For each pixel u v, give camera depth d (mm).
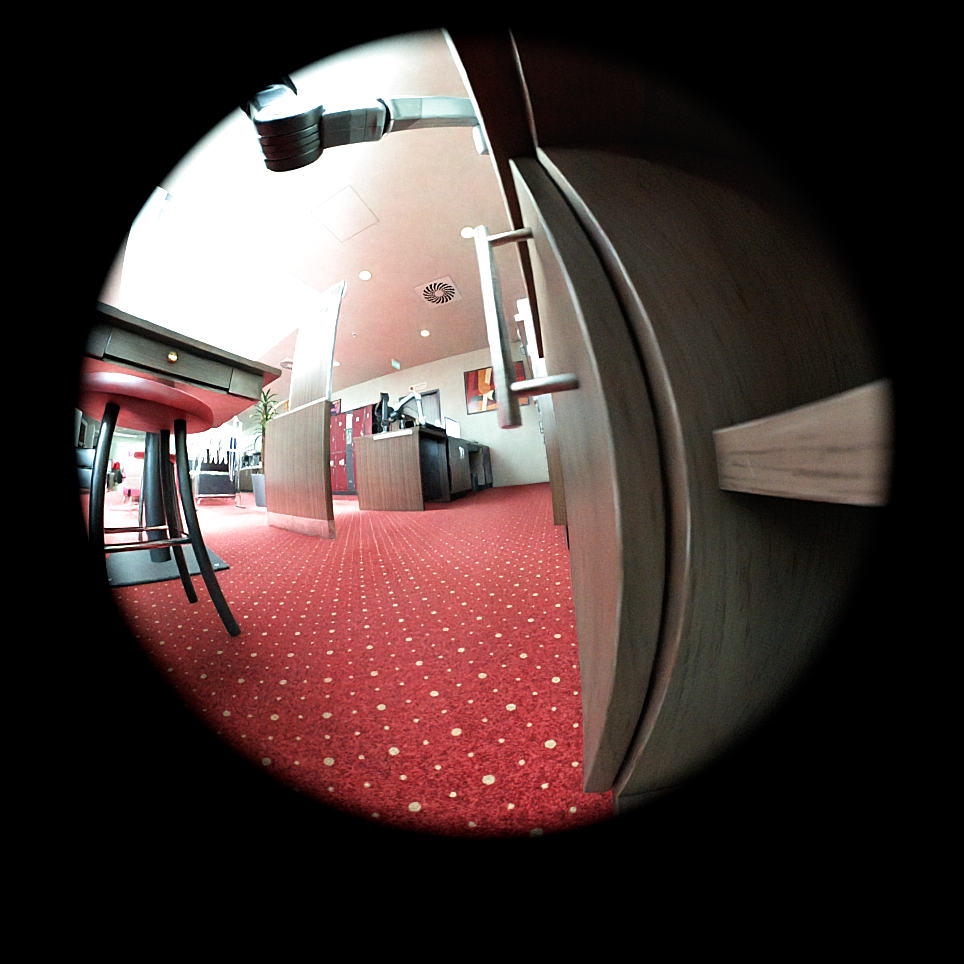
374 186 1260
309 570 584
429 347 4365
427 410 4913
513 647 289
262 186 791
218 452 1965
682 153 59
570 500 288
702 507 51
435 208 1639
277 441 1232
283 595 394
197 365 378
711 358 54
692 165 57
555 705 159
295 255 1686
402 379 5102
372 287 2562
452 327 3808
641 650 55
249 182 683
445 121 207
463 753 101
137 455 377
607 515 81
